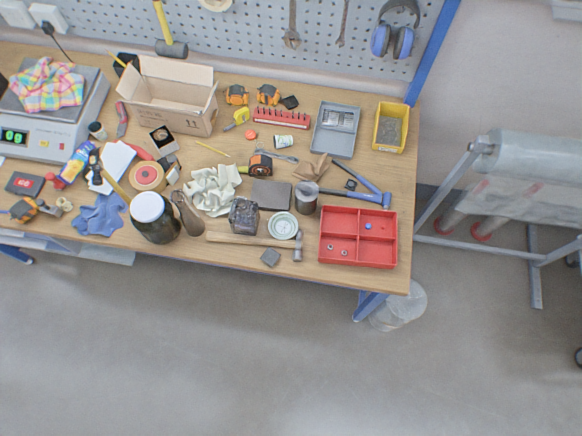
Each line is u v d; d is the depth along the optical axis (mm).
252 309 1995
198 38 1382
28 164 1392
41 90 1370
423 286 2049
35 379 1860
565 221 2198
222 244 1285
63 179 1300
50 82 1393
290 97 1492
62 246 1600
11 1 1362
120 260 2086
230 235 1272
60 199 1296
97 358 1898
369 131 1460
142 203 1144
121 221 1306
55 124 1357
